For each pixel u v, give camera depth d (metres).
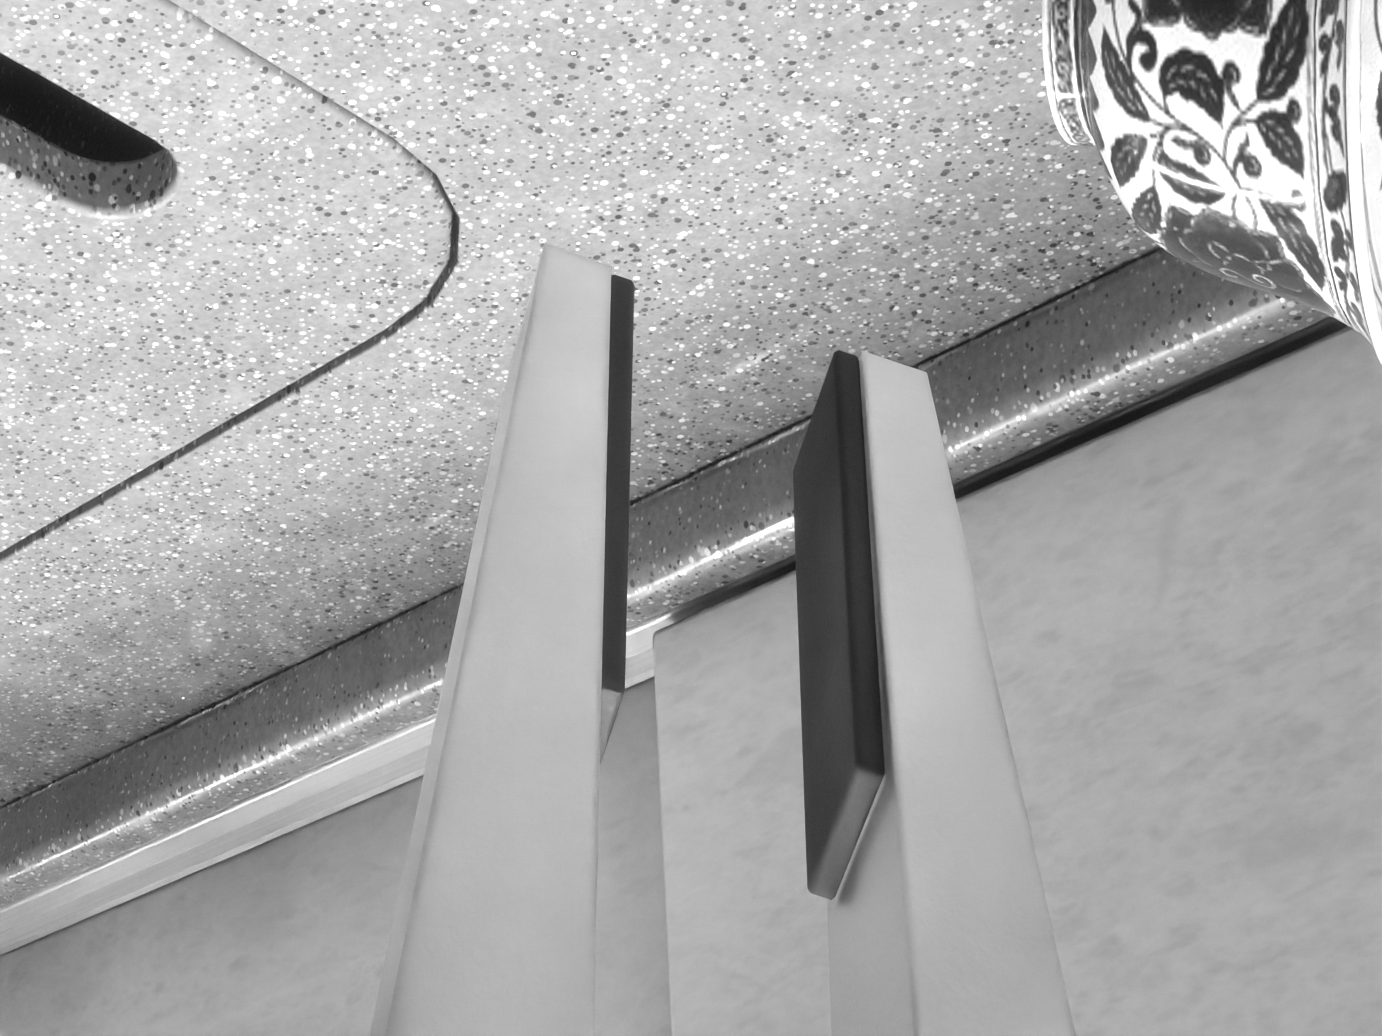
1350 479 0.591
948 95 0.573
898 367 0.189
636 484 0.720
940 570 0.175
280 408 0.678
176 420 0.683
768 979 0.667
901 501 0.179
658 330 0.652
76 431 0.686
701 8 0.544
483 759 0.152
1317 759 0.577
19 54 0.550
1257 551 0.602
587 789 0.153
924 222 0.615
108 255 0.616
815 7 0.545
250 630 0.790
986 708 0.167
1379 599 0.578
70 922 0.910
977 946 0.154
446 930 0.143
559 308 0.182
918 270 0.632
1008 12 0.549
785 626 0.695
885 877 0.159
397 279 0.629
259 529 0.735
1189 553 0.615
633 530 0.723
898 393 0.187
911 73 0.565
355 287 0.631
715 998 0.678
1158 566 0.620
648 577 0.715
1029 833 0.161
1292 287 0.457
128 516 0.726
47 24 0.542
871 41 0.555
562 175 0.594
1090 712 0.622
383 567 0.757
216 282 0.627
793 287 0.637
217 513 0.726
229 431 0.688
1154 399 0.638
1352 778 0.570
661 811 0.709
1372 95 0.429
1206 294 0.613
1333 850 0.569
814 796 0.171
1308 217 0.439
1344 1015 0.557
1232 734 0.594
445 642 0.764
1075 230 0.620
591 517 0.169
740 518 0.696
